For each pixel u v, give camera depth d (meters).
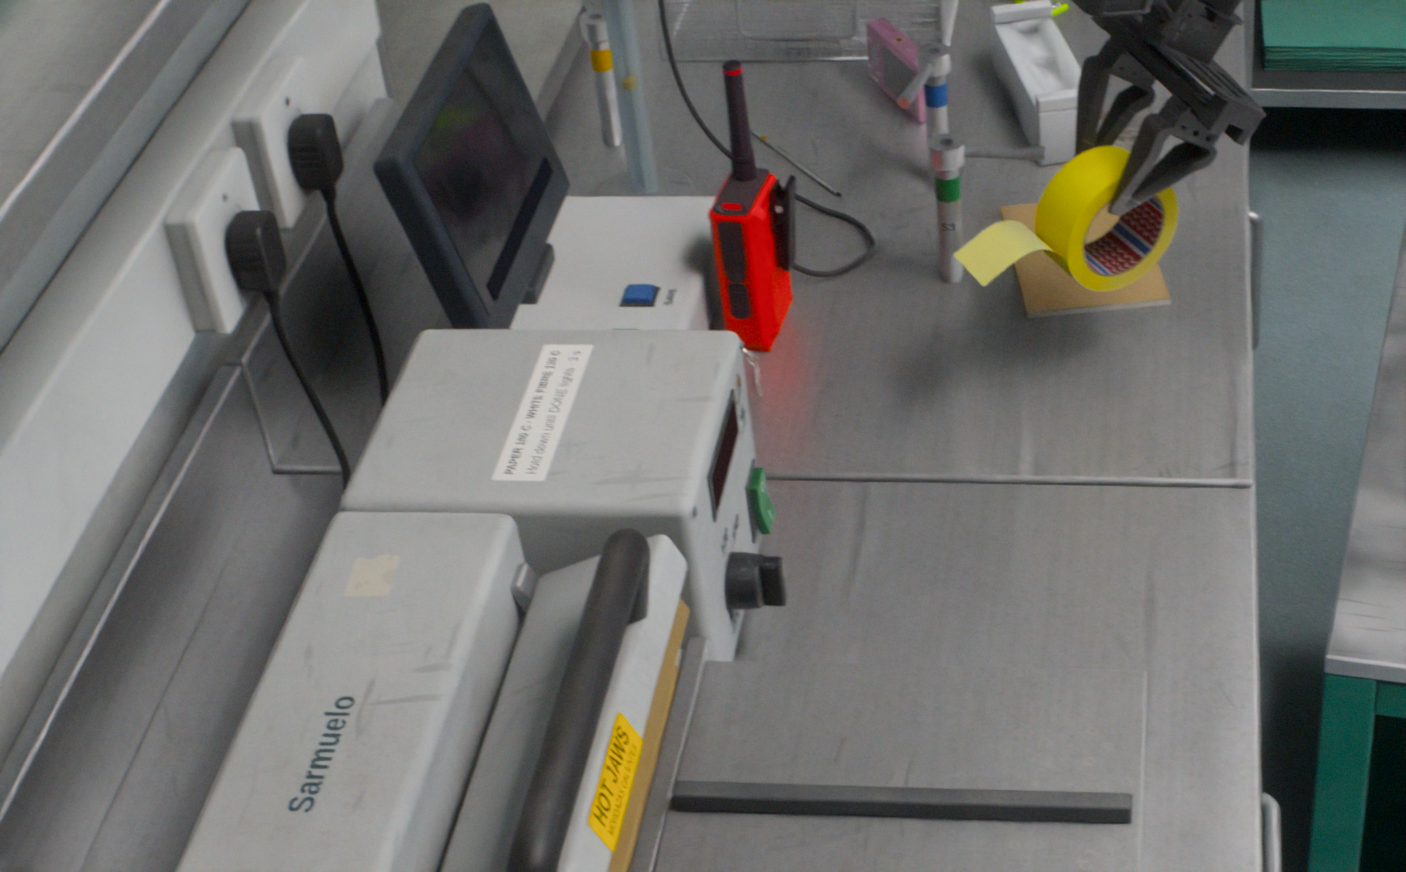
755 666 1.247
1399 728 2.394
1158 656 1.355
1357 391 3.102
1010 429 1.528
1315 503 2.920
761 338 1.594
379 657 1.127
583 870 1.026
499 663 1.189
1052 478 1.489
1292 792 2.535
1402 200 3.476
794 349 1.607
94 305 1.219
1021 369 1.580
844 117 1.859
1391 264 3.340
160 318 1.296
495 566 1.184
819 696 1.228
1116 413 1.539
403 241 1.737
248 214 1.340
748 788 1.160
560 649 1.156
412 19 1.947
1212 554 1.424
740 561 1.310
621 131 1.831
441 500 1.223
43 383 1.164
